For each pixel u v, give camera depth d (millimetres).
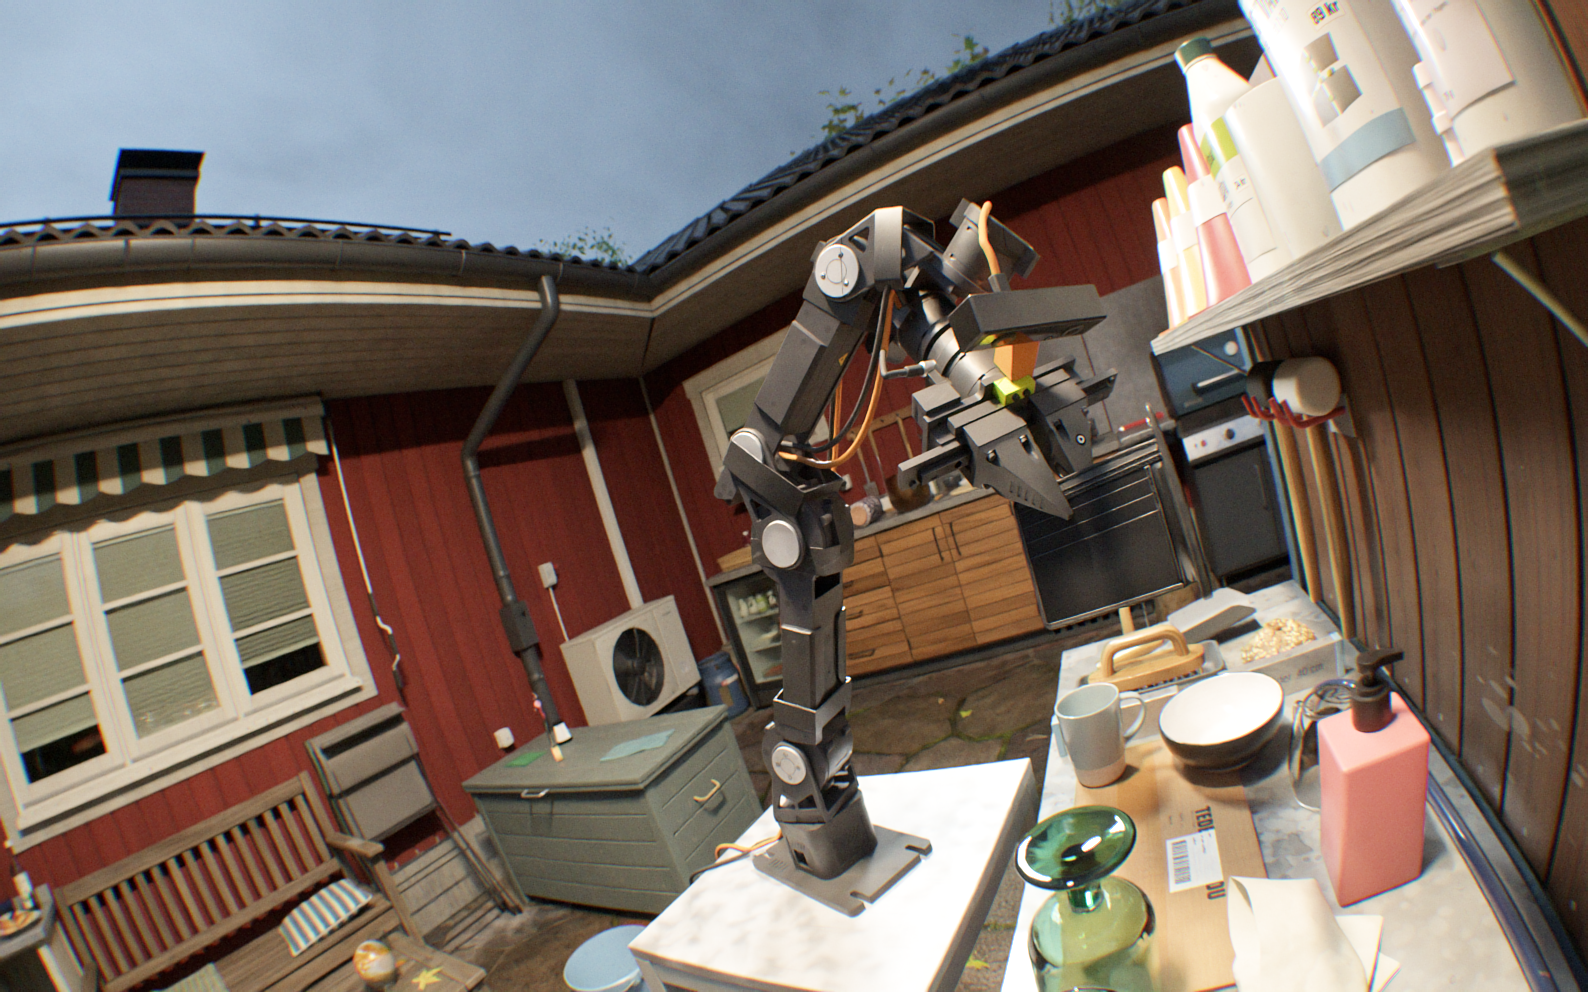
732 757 2392
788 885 683
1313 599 706
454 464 3316
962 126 2809
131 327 1263
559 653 3641
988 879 591
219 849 1654
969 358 469
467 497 3345
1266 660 640
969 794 739
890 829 714
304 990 1721
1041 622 3341
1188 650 773
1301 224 295
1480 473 281
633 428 4799
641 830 2010
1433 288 291
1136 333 3419
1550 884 163
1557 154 61
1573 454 166
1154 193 3229
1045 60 2455
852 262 514
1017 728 2622
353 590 2598
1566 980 101
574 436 4227
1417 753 284
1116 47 2321
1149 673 778
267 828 1885
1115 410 3551
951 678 3539
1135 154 3230
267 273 1680
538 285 2852
